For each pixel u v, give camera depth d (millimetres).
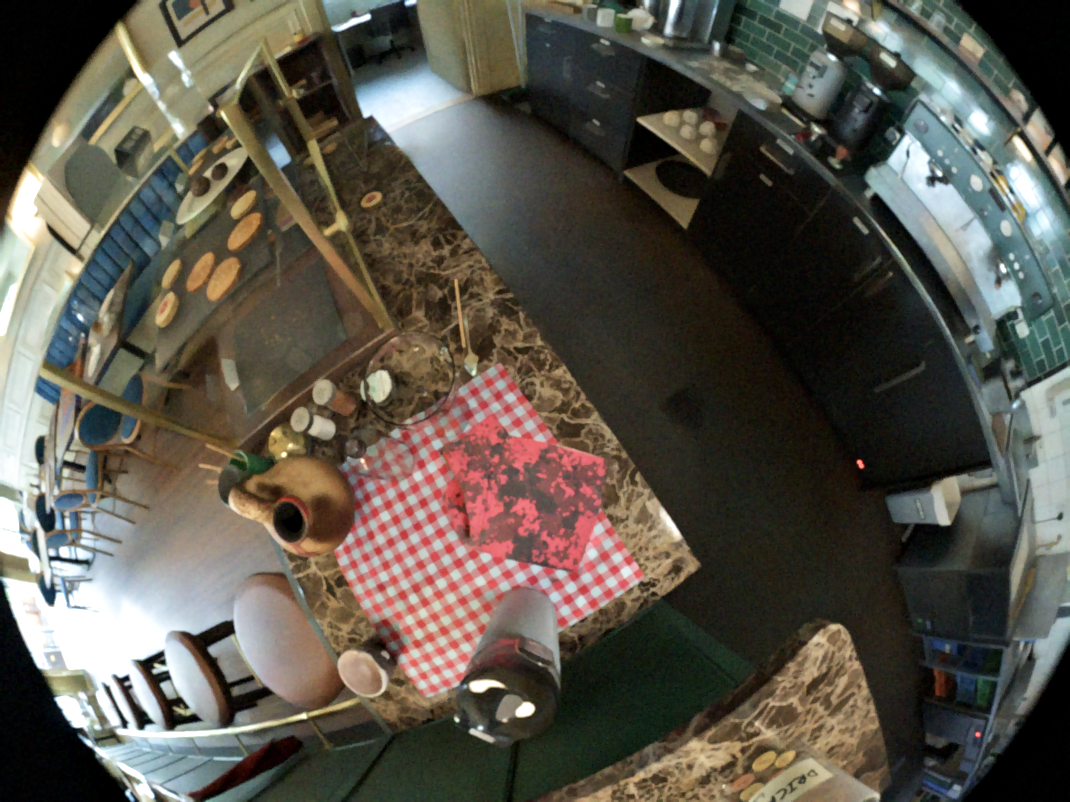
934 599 862
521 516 465
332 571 442
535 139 1966
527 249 1686
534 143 1952
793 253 1117
